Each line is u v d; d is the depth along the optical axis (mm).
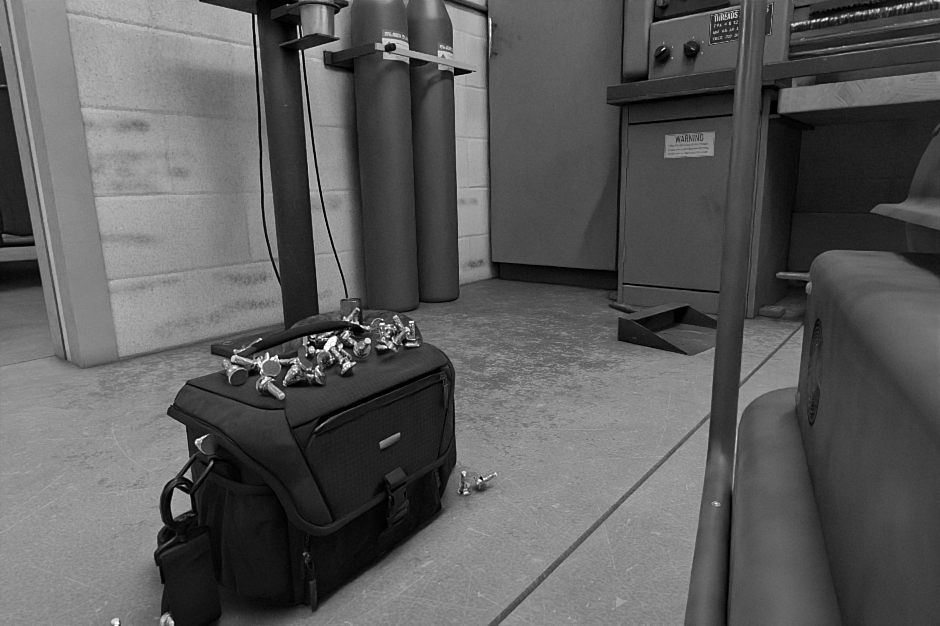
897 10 1456
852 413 195
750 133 456
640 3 1822
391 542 659
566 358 1392
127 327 1467
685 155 1783
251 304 1727
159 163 1482
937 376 131
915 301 195
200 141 1556
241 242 1680
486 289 2365
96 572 637
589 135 2184
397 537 667
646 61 1847
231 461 559
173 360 1452
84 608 582
